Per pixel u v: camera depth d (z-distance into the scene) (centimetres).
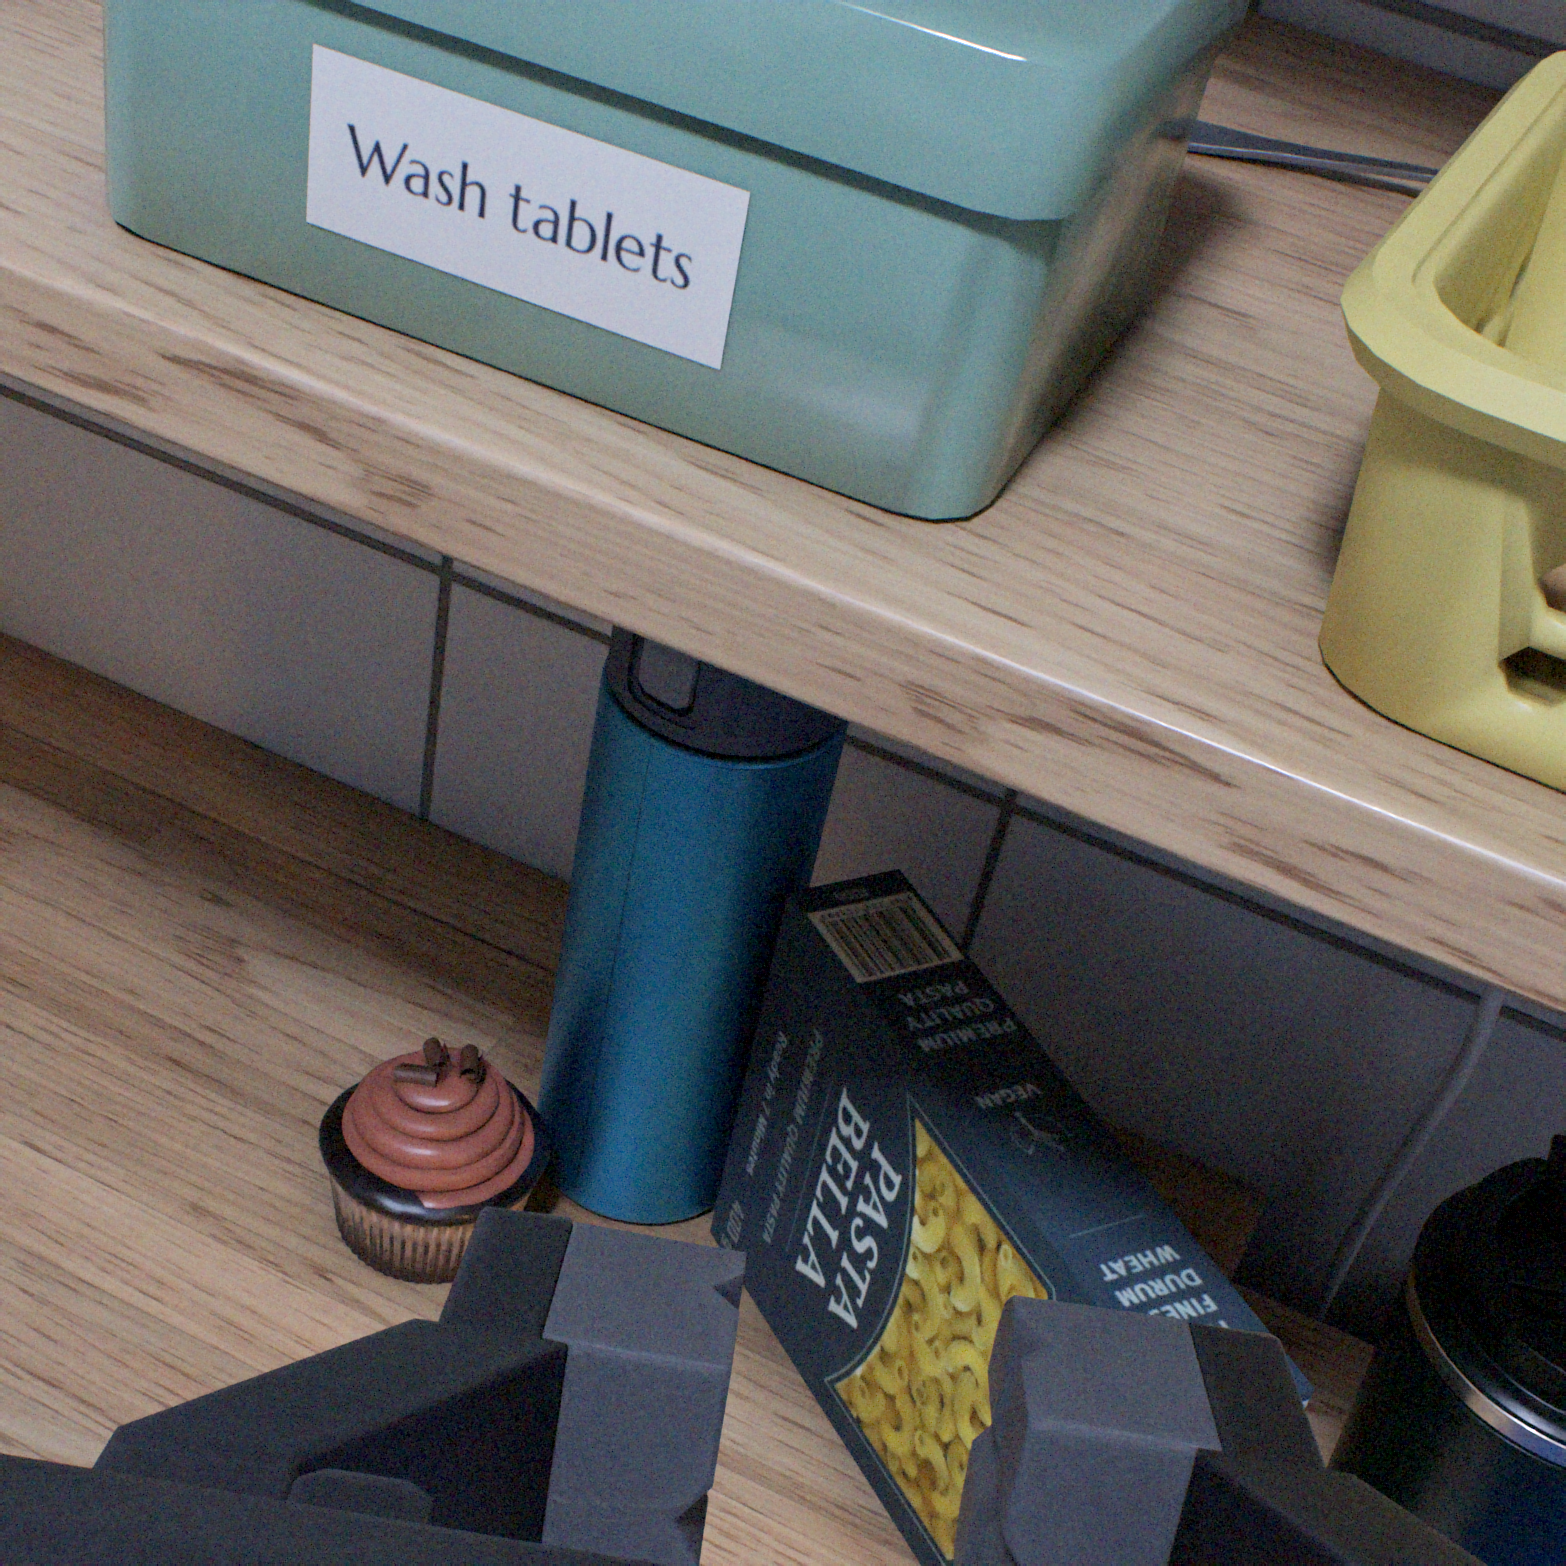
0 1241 69.4
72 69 45.8
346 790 86.2
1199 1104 77.7
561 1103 71.3
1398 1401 58.3
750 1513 66.4
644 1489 11.9
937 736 37.3
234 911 80.8
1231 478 40.9
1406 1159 72.2
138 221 41.1
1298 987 73.3
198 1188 71.9
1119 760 36.1
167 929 79.7
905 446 37.5
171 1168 72.3
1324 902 35.9
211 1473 9.8
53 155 43.1
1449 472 33.1
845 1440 68.3
